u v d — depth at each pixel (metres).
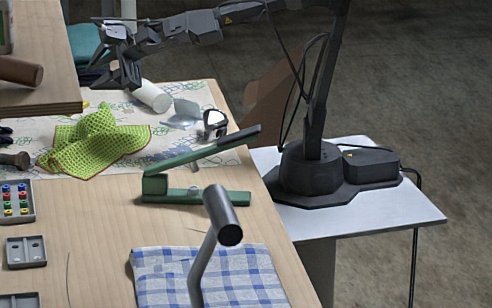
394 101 5.391
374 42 5.983
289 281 2.401
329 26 6.161
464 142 5.050
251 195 2.699
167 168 2.643
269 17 2.733
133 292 2.363
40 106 1.731
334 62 2.779
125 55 2.782
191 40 2.752
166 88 3.187
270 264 2.438
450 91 5.489
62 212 2.626
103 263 2.452
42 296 2.348
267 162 3.022
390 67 5.718
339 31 2.751
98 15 6.262
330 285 2.981
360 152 2.946
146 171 2.649
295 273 2.427
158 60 5.763
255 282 2.386
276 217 2.617
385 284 4.122
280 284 2.384
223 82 5.551
